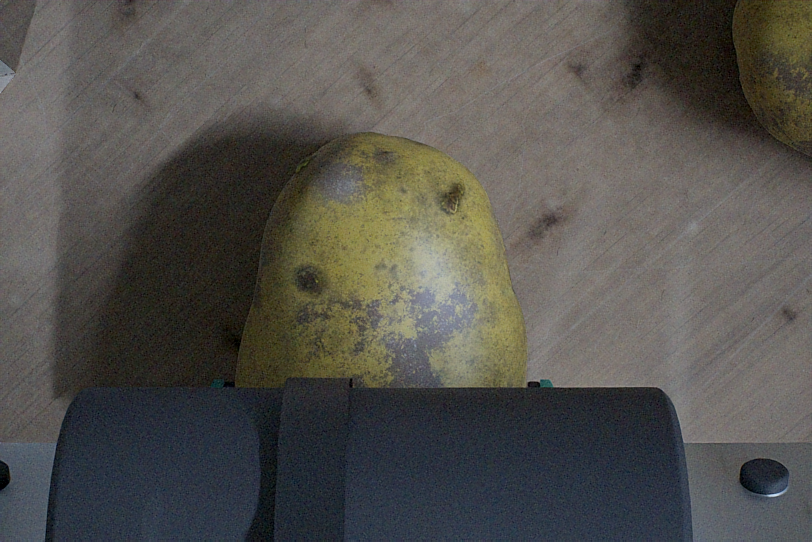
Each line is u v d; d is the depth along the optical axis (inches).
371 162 10.98
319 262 10.90
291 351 10.96
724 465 9.23
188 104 12.01
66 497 7.85
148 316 12.18
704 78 12.05
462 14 11.97
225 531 7.78
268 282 11.09
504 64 12.02
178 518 7.80
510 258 12.17
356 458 7.97
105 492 7.86
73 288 12.15
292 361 10.96
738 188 12.14
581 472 7.91
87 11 11.93
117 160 12.05
